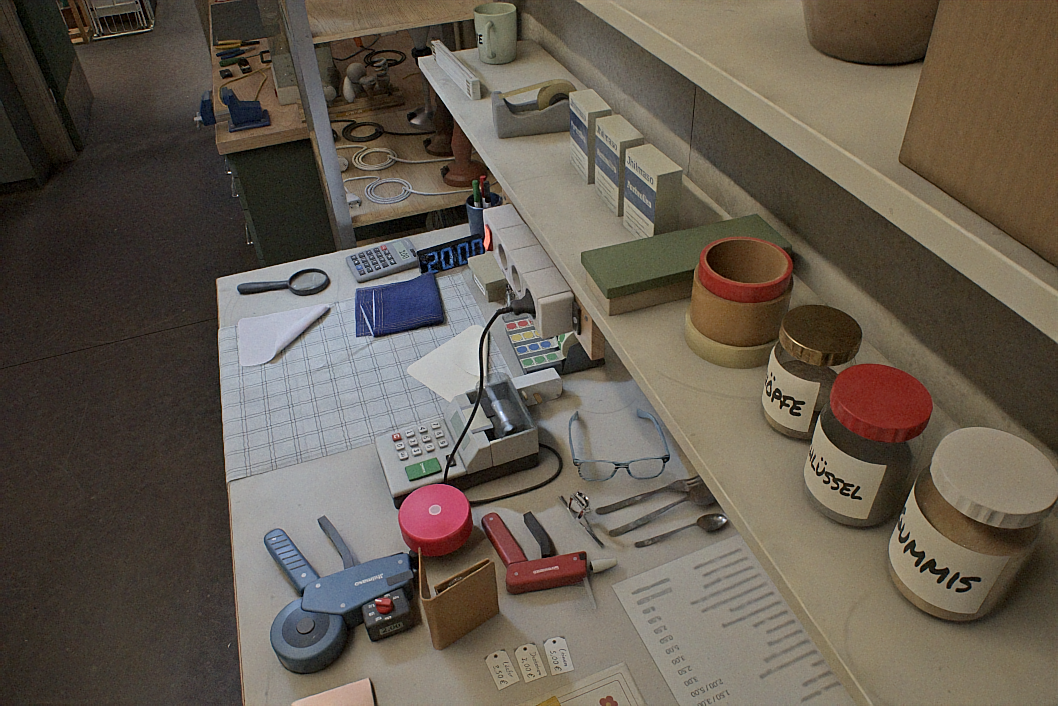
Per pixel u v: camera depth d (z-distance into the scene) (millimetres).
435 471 1139
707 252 754
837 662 531
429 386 1350
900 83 464
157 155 4251
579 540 1093
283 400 1340
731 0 605
